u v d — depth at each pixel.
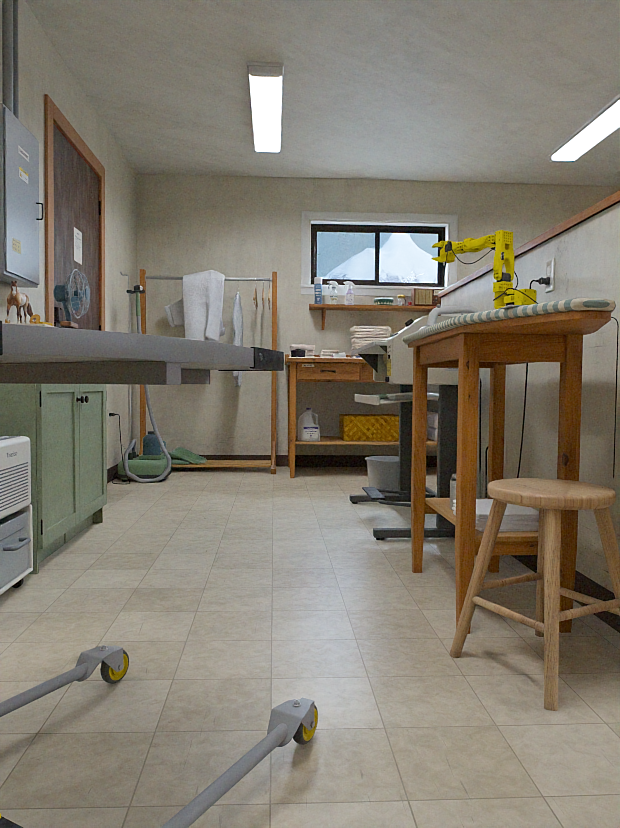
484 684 1.488
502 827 1.000
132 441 4.611
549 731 1.284
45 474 2.340
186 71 3.605
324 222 5.492
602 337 1.924
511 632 1.808
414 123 4.291
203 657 1.624
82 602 2.025
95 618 1.887
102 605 2.000
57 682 1.329
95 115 4.122
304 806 1.048
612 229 1.869
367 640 1.744
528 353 1.775
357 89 3.807
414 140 4.587
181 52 3.398
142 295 5.131
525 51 3.352
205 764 1.163
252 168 5.213
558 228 2.201
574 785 1.108
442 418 2.875
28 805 1.042
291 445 4.810
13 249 2.590
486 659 1.626
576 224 2.201
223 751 1.205
